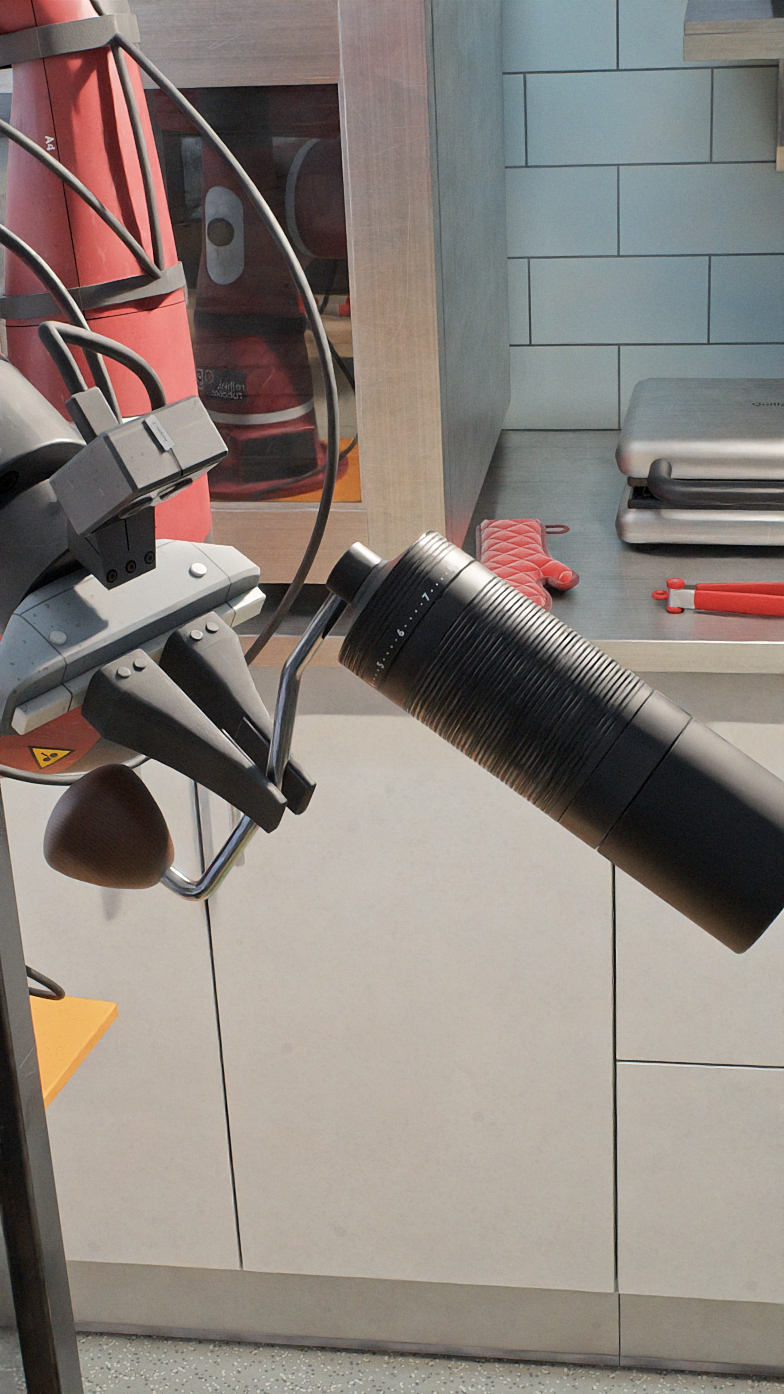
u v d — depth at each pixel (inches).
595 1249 87.35
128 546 28.74
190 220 80.65
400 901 81.92
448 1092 85.23
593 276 93.92
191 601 29.69
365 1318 93.91
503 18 89.99
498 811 79.69
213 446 27.62
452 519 76.07
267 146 90.55
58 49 44.74
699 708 76.77
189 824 81.90
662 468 79.17
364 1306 93.64
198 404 27.69
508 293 94.79
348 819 80.78
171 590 29.64
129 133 45.85
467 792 79.56
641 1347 92.31
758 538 80.54
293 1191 88.41
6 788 82.45
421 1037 84.34
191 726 28.38
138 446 26.96
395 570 26.84
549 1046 83.63
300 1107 86.61
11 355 47.55
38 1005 59.35
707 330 94.16
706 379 86.53
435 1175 87.01
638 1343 92.25
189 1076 86.79
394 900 81.94
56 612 28.74
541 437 96.17
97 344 28.35
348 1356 94.16
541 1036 83.50
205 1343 95.37
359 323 71.83
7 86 70.30
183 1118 87.70
